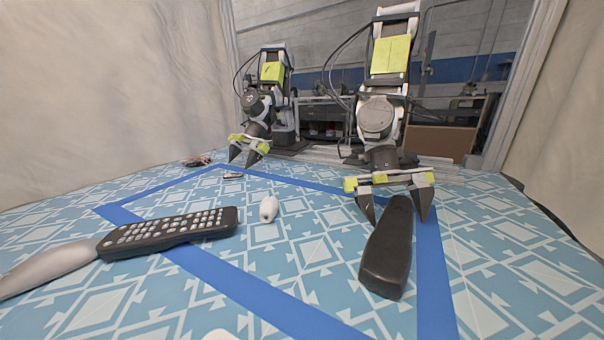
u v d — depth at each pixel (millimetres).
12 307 217
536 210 360
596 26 327
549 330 181
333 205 397
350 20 3674
